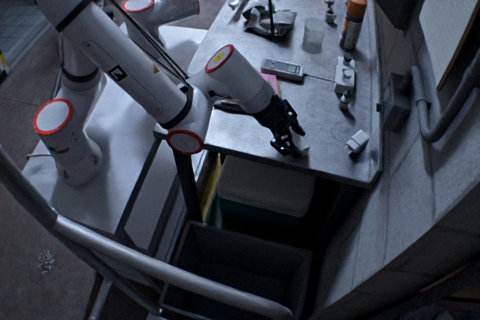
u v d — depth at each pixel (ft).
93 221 2.725
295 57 3.510
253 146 2.862
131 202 2.936
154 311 3.145
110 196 2.861
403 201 1.897
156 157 5.091
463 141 1.251
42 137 2.411
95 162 2.988
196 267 4.977
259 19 3.740
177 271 1.382
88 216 2.749
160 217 4.596
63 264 5.141
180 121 2.144
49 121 2.439
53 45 8.520
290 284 4.696
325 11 3.847
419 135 1.843
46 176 2.964
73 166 2.765
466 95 1.177
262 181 4.270
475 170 1.100
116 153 3.113
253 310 1.404
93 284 4.986
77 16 1.552
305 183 4.253
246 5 4.099
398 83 2.198
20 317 4.524
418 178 1.732
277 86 3.234
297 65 3.314
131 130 3.263
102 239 1.350
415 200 1.705
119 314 4.737
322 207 5.496
